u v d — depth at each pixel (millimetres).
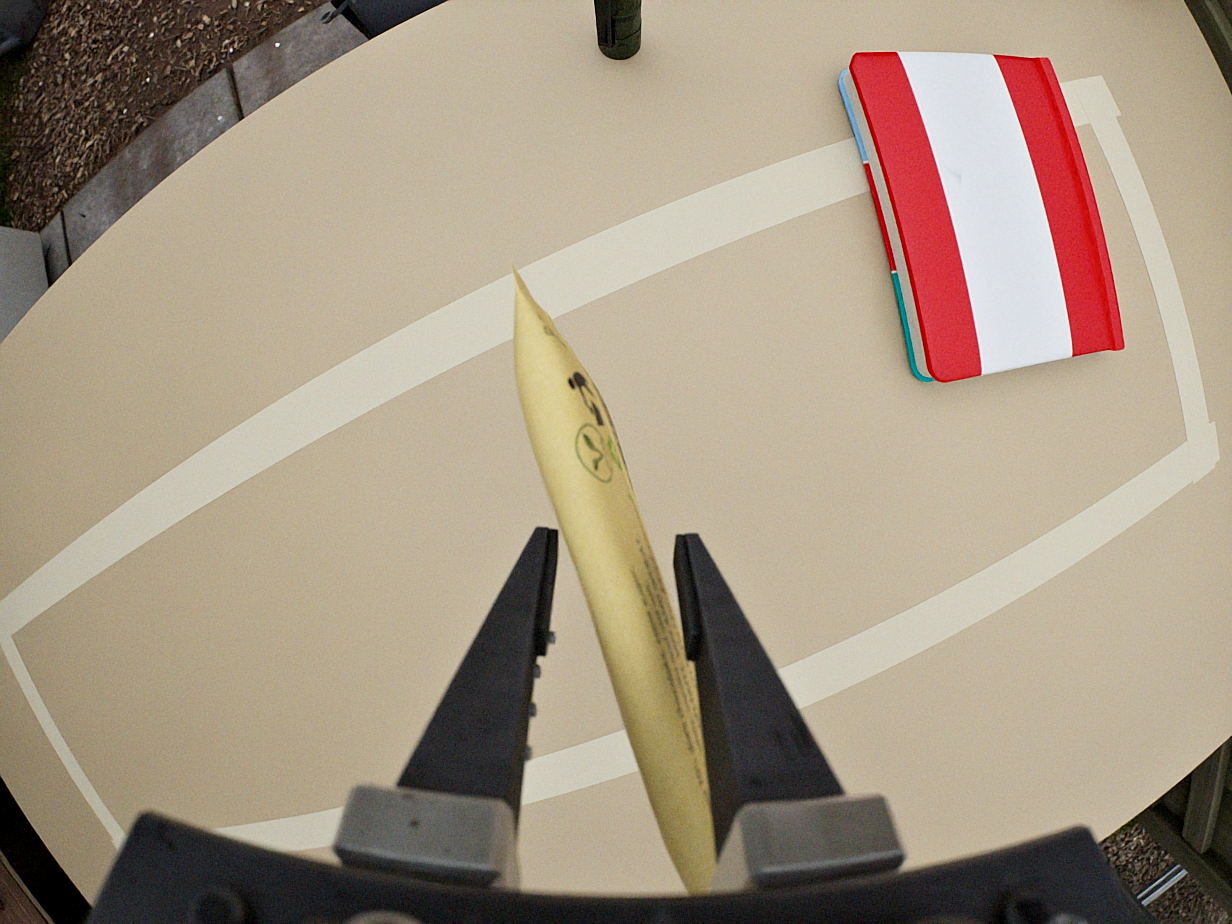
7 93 976
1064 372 340
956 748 379
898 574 361
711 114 325
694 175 331
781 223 334
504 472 358
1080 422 344
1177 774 387
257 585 374
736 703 87
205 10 974
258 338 350
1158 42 293
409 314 346
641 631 114
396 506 363
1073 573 359
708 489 357
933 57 285
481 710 83
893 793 385
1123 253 325
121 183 1031
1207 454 342
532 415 126
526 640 98
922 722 376
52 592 384
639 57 320
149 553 374
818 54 316
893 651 369
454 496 361
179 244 341
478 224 338
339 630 376
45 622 390
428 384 352
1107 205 321
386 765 391
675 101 324
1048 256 300
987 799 387
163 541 372
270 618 377
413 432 356
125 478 366
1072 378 340
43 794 427
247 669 384
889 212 316
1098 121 311
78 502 371
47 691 402
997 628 365
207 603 377
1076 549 356
